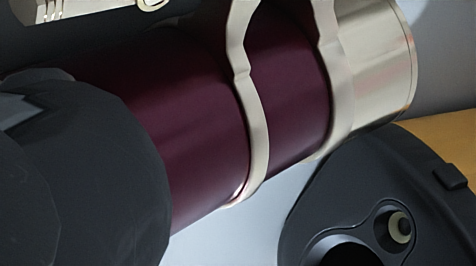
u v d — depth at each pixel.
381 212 0.257
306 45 0.199
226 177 0.191
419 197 0.250
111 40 0.203
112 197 0.098
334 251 0.272
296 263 0.273
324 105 0.200
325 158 0.269
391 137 0.259
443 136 0.266
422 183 0.250
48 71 0.110
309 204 0.269
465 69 0.279
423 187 0.250
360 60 0.202
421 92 0.274
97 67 0.184
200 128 0.185
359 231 0.260
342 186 0.262
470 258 0.244
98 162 0.099
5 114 0.098
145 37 0.193
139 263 0.102
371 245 0.259
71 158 0.096
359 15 0.204
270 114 0.193
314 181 0.268
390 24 0.206
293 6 0.200
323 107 0.200
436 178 0.252
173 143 0.183
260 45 0.195
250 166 0.193
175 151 0.183
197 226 0.257
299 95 0.196
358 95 0.203
